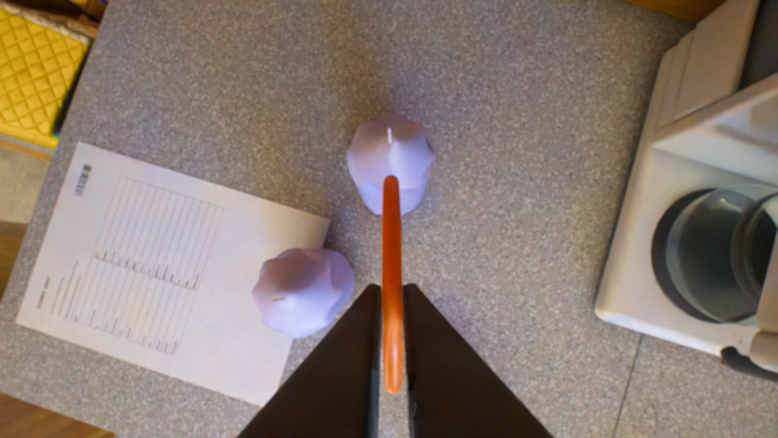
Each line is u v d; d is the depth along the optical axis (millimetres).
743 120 392
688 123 446
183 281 550
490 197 553
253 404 539
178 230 554
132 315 548
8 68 1228
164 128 564
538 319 541
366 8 572
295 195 556
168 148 563
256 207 555
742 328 498
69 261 553
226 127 563
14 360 546
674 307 501
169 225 555
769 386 532
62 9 1427
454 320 543
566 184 552
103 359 545
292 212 554
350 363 118
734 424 529
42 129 1224
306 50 569
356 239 551
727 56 413
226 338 544
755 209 397
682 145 481
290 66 568
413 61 566
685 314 500
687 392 533
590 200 551
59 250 555
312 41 570
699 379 534
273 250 551
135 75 570
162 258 552
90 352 546
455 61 565
